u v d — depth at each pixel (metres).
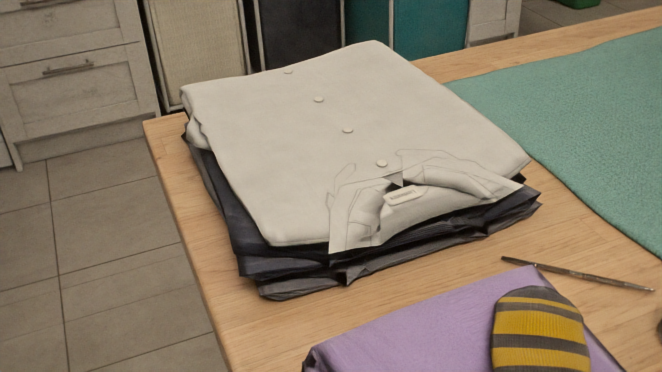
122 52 2.361
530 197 0.623
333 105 0.743
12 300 1.897
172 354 1.706
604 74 0.890
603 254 0.607
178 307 1.842
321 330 0.549
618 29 1.018
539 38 1.005
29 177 2.417
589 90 0.856
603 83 0.870
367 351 0.460
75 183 2.370
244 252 0.576
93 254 2.045
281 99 0.754
